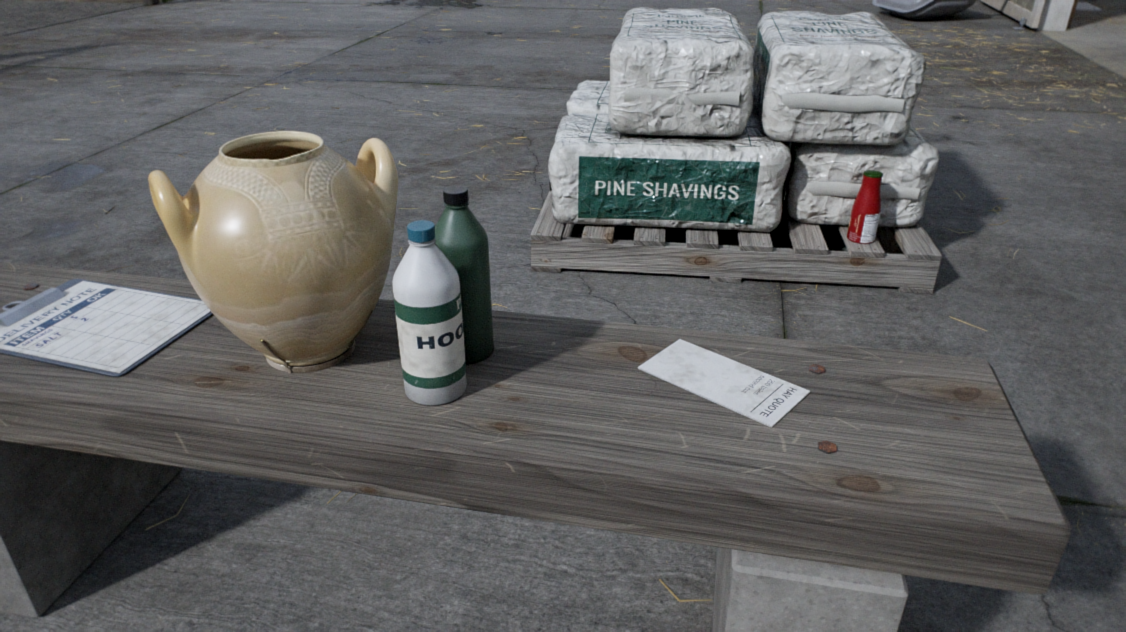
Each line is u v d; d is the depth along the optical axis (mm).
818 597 939
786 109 2253
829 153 2351
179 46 5967
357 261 1018
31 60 5537
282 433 1028
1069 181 3196
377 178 1079
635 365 1135
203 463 1088
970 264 2521
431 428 1008
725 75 2265
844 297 2329
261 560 1444
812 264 2354
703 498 931
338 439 1012
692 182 2357
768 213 2370
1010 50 5592
